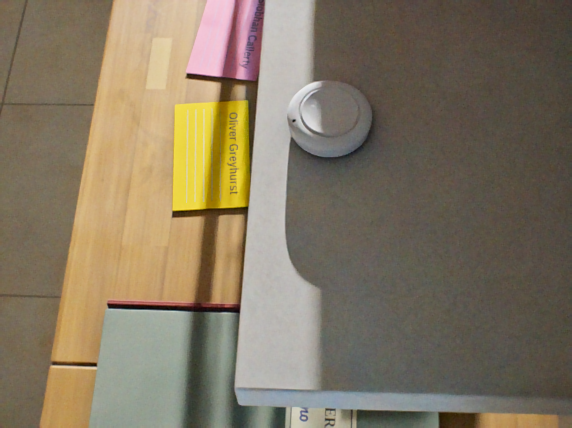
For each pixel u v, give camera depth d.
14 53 2.296
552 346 0.489
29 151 2.161
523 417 0.902
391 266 0.514
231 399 0.903
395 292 0.507
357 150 0.549
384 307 0.504
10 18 2.346
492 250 0.516
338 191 0.537
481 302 0.502
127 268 0.996
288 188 0.540
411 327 0.498
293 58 0.582
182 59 1.118
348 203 0.534
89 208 1.031
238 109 1.078
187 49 1.125
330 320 0.502
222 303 0.949
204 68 1.107
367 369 0.488
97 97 1.100
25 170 2.137
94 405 0.907
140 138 1.070
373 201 0.533
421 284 0.509
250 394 0.490
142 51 1.127
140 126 1.077
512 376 0.483
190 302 0.952
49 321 1.964
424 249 0.518
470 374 0.484
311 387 0.485
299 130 0.542
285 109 0.565
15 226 2.072
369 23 0.592
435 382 0.483
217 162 1.047
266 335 0.500
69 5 2.355
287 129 0.558
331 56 0.581
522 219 0.524
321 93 0.552
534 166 0.539
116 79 1.110
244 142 1.058
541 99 0.559
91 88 2.233
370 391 0.483
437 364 0.488
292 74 0.576
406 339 0.495
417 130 0.554
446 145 0.548
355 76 0.574
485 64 0.573
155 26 1.143
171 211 1.025
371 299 0.506
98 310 0.975
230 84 1.098
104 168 1.054
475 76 0.569
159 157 1.057
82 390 0.936
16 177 2.130
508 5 0.593
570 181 0.533
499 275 0.509
